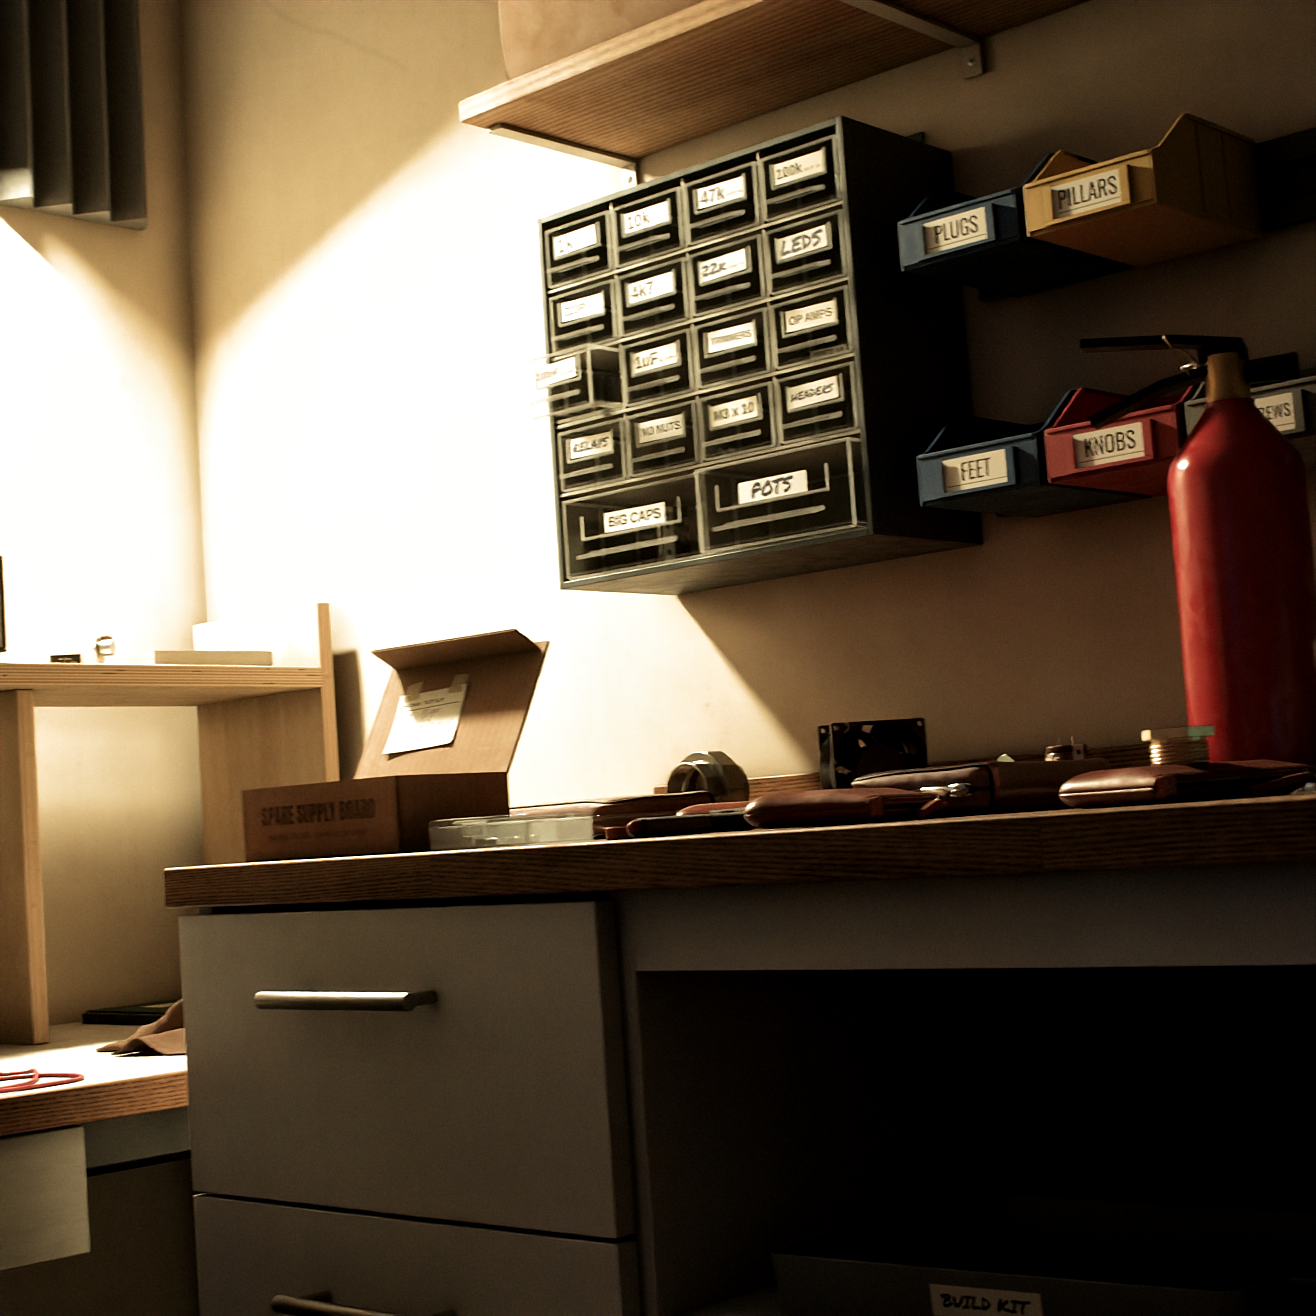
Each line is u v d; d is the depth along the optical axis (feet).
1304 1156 5.039
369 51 7.564
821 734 5.738
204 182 8.221
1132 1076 5.354
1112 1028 5.395
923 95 5.940
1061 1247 4.456
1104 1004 5.412
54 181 7.736
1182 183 4.916
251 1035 4.990
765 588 6.303
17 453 7.628
